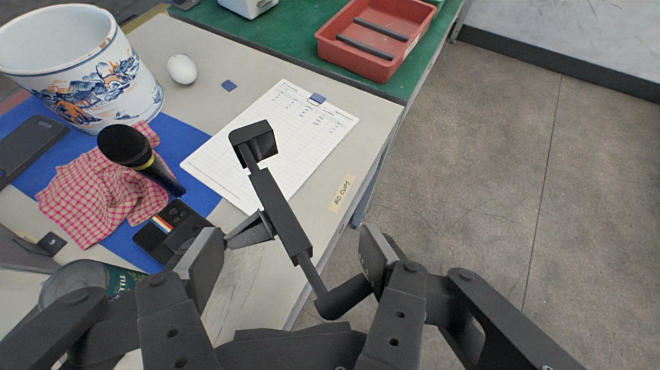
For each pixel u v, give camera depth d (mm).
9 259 310
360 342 64
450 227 1240
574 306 1091
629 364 1000
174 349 54
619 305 1098
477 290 84
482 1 1679
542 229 1248
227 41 645
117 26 427
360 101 562
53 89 391
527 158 1441
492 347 72
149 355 52
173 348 54
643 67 1568
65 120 467
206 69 596
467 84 1706
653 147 1501
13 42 420
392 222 1244
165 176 383
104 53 400
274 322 361
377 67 554
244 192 446
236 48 633
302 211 439
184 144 496
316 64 614
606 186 1370
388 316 65
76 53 496
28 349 57
